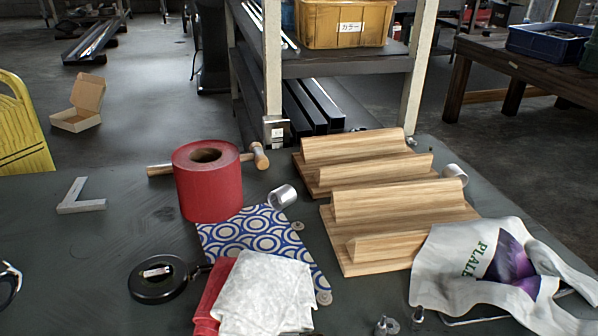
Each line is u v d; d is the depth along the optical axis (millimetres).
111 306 650
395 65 1176
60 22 4825
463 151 2456
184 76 3660
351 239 721
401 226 818
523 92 2878
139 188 955
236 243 787
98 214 864
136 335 604
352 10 1187
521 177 2196
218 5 2726
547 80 1984
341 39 1232
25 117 1220
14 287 652
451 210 868
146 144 2461
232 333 573
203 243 785
